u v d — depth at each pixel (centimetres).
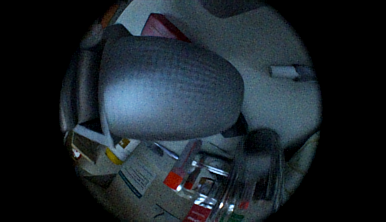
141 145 45.9
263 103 6.9
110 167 35.2
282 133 7.1
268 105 6.7
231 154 14.3
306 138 5.1
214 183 11.6
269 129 7.9
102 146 48.5
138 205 21.1
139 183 29.7
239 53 5.6
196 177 13.0
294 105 5.0
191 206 21.9
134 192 25.8
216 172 13.3
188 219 16.0
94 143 51.3
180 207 21.8
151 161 37.7
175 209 21.2
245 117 8.8
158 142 31.1
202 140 15.6
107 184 25.6
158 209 20.3
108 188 24.4
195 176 13.2
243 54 5.5
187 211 20.3
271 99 6.2
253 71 5.9
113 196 21.6
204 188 11.2
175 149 26.3
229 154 14.6
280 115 6.4
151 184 29.9
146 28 5.9
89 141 51.0
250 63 5.7
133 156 41.8
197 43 6.6
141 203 22.1
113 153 28.2
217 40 5.8
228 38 5.3
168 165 35.6
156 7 5.1
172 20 5.8
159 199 24.5
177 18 5.6
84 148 33.5
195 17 5.1
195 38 6.4
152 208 20.4
